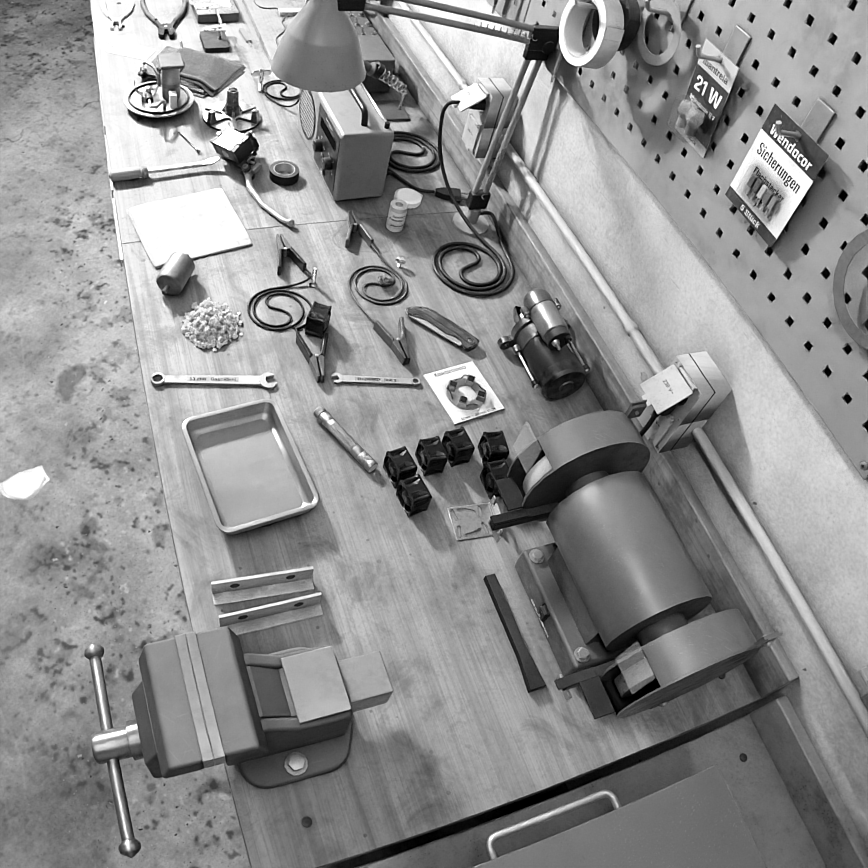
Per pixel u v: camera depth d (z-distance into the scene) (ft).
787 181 2.506
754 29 2.545
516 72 4.208
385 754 2.741
